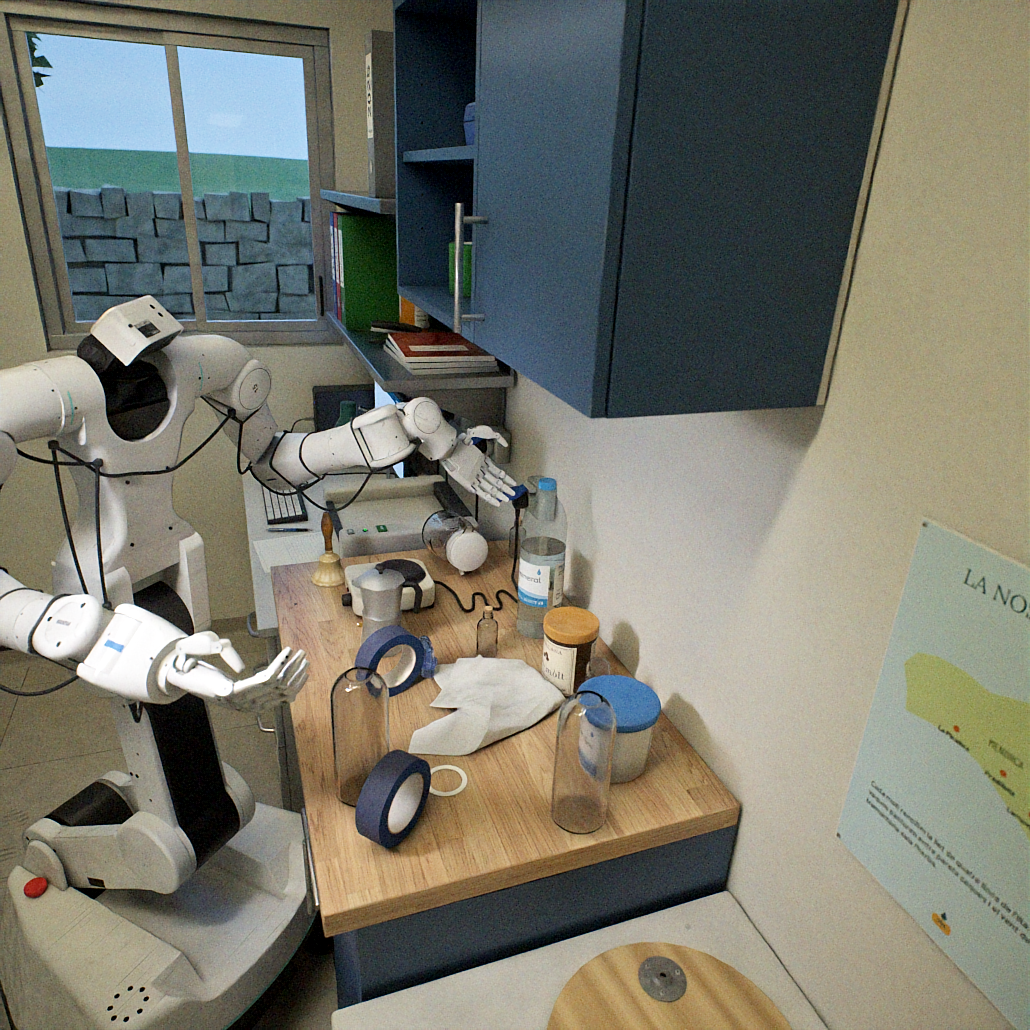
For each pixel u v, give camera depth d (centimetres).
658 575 129.9
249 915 158.9
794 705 99.8
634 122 68.9
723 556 111.6
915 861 81.8
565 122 77.5
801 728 99.0
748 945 108.9
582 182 75.3
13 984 153.7
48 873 153.5
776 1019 96.7
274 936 152.4
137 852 139.7
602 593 151.4
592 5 70.0
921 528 77.0
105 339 104.8
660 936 109.6
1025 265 65.7
